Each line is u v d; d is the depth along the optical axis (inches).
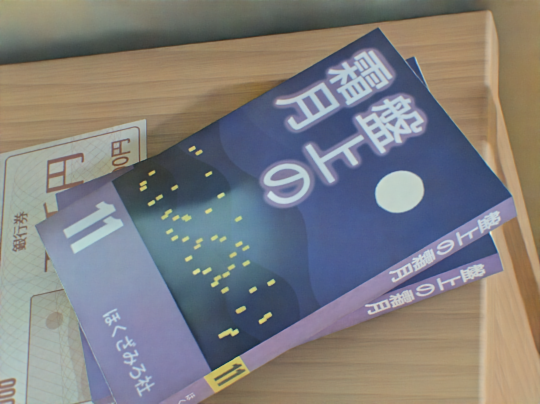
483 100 23.08
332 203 21.32
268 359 20.68
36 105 26.14
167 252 21.72
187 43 26.70
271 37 25.34
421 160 21.29
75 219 22.66
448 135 21.41
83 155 25.02
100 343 21.11
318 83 22.79
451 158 21.15
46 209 24.55
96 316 21.42
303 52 24.89
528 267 28.74
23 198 24.86
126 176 22.87
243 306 20.73
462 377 20.32
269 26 25.99
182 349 20.61
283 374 21.24
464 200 20.64
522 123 27.87
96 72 26.16
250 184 22.01
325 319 20.59
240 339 20.41
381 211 20.97
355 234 20.87
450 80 23.53
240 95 24.76
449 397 20.20
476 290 21.07
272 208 21.61
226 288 21.00
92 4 25.97
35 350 22.87
